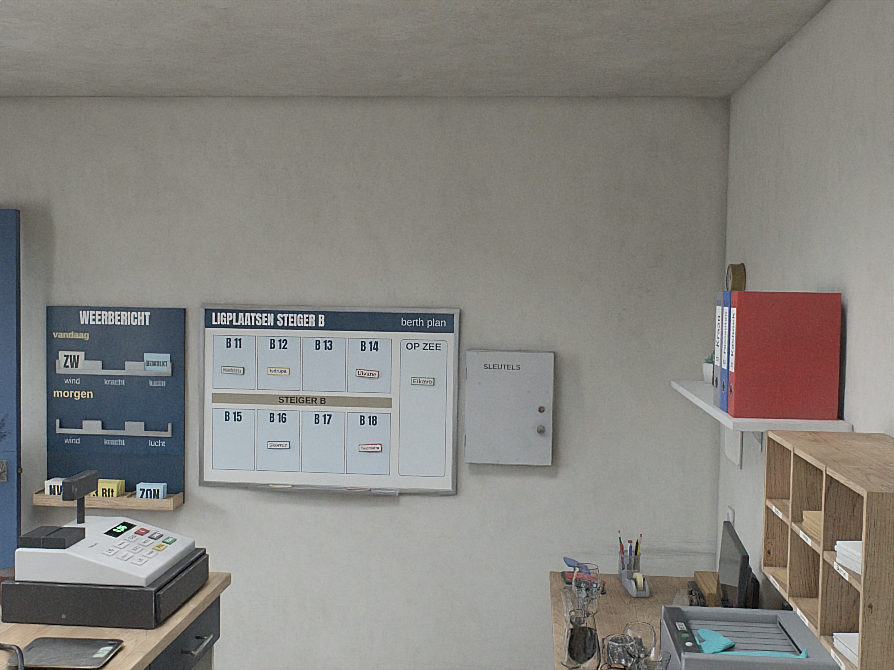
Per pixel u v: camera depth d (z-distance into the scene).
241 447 3.930
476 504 3.872
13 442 3.865
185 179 3.918
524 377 3.746
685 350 3.773
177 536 2.833
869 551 1.430
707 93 3.651
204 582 2.818
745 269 3.384
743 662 2.248
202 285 3.931
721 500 3.718
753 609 2.595
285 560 3.951
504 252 3.818
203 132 3.903
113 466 3.977
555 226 3.796
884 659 1.435
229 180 3.902
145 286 3.952
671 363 3.780
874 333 2.096
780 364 2.285
